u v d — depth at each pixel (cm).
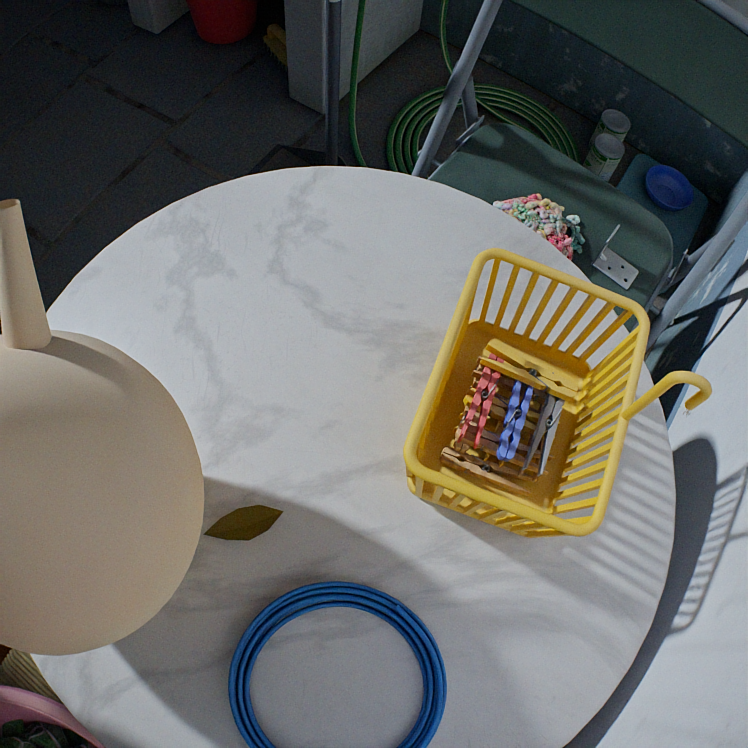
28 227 143.8
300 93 154.4
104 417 32.4
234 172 149.9
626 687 49.3
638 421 53.6
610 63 142.2
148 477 33.3
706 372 85.3
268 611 46.0
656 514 50.8
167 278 56.6
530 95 163.1
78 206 145.7
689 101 71.5
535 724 44.7
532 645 46.9
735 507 51.8
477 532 49.9
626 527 50.3
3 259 30.4
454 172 94.3
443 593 48.2
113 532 31.3
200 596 47.4
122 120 155.3
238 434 51.9
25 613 29.8
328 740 43.9
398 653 46.5
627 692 48.4
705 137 140.8
